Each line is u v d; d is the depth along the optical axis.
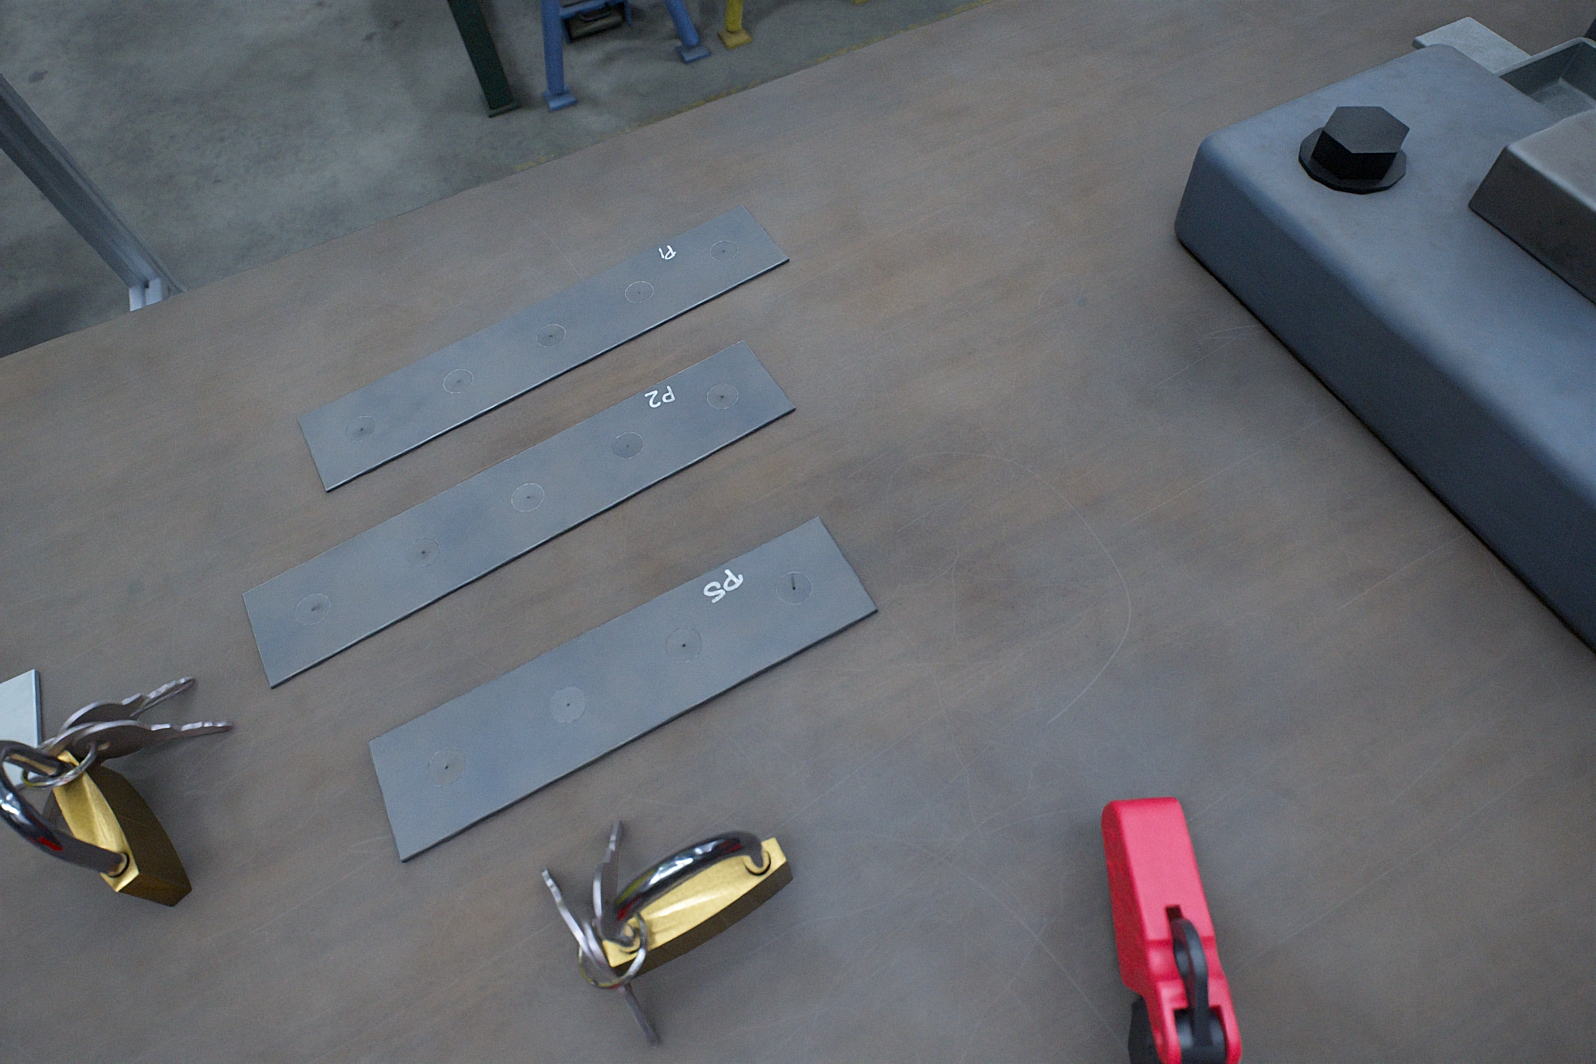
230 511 0.357
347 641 0.322
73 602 0.341
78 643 0.332
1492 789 0.270
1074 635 0.305
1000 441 0.346
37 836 0.242
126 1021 0.267
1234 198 0.347
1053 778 0.282
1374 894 0.259
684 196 0.430
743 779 0.289
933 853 0.273
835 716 0.297
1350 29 0.455
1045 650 0.303
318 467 0.362
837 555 0.323
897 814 0.280
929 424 0.353
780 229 0.414
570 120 1.841
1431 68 0.360
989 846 0.273
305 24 2.096
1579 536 0.274
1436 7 0.458
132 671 0.325
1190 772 0.279
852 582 0.317
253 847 0.290
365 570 0.336
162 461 0.372
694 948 0.264
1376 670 0.291
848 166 0.432
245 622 0.331
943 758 0.287
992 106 0.446
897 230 0.408
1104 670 0.298
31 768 0.269
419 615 0.327
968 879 0.269
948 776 0.284
